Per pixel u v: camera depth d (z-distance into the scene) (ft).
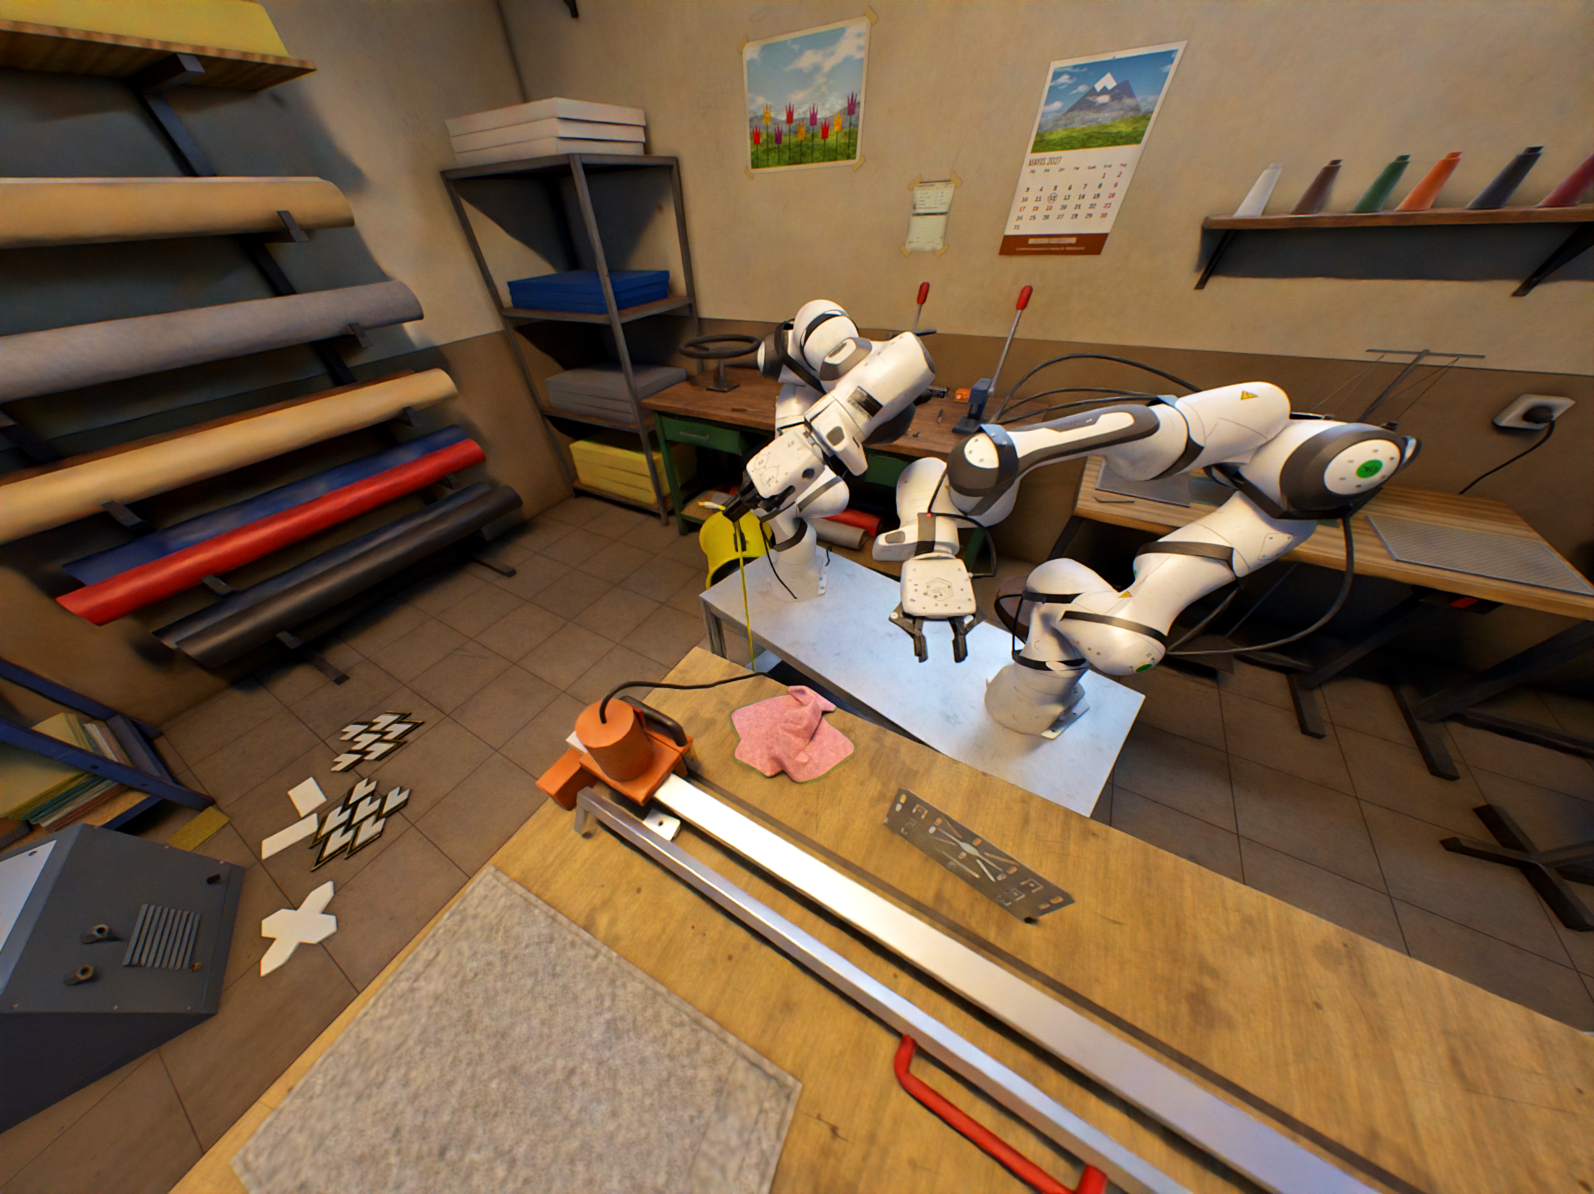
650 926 1.904
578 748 2.202
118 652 5.594
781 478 2.095
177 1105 3.444
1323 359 4.716
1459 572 3.734
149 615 5.698
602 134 5.804
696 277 7.544
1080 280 5.246
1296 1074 1.509
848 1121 1.478
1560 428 4.263
